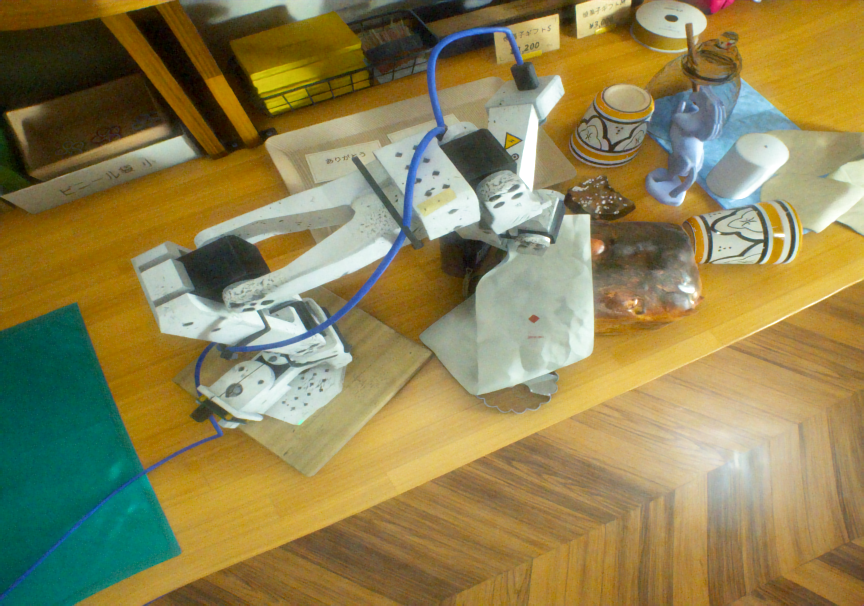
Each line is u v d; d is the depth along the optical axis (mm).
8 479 457
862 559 1155
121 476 457
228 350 287
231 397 397
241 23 608
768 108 625
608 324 464
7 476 458
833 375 1328
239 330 275
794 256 485
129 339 512
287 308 342
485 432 472
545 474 1238
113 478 456
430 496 1220
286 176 574
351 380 475
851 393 1308
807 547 1161
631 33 685
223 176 593
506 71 657
